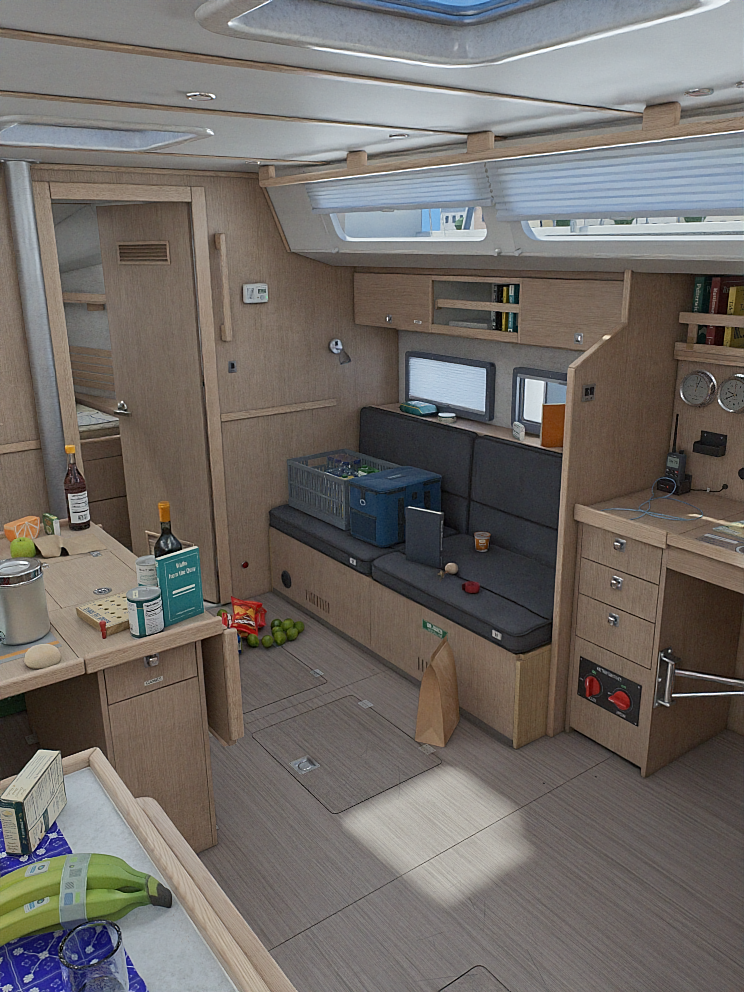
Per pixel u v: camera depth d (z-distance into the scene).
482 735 2.895
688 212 2.144
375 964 1.978
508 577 3.077
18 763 2.769
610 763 2.731
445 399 3.995
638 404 2.728
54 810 1.133
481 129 2.303
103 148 2.553
